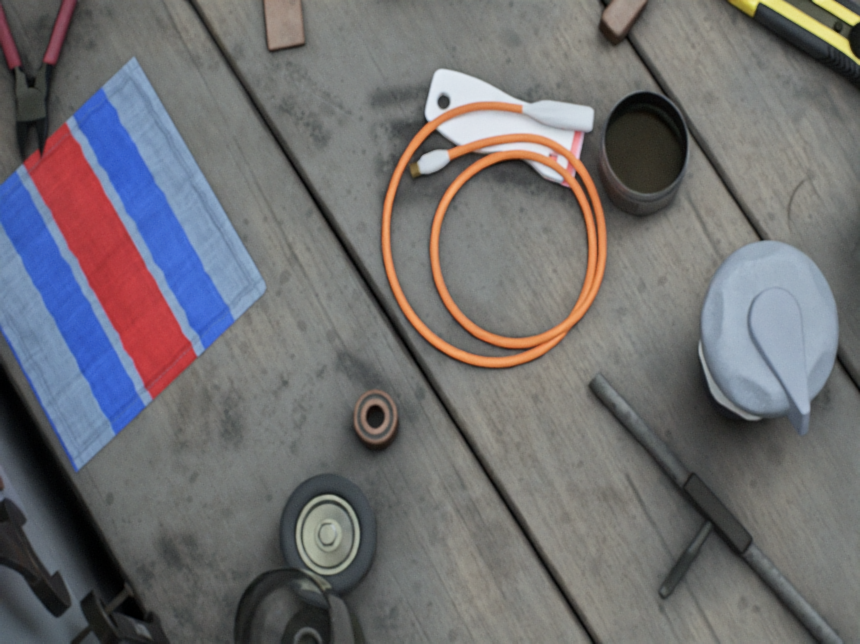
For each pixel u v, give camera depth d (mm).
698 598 1040
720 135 1087
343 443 1058
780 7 1084
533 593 1042
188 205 1083
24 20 1106
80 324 1071
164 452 1059
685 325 1067
